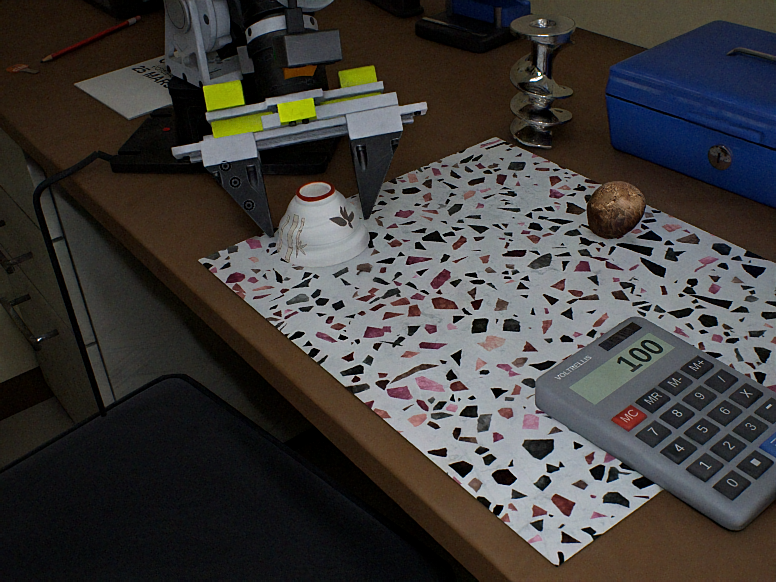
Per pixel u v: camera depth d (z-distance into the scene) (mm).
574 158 847
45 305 1416
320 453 1632
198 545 882
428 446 554
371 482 1566
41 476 961
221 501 922
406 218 777
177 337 1375
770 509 496
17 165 1179
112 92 1061
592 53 1057
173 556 876
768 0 914
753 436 517
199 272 734
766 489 490
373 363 622
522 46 1091
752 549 475
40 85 1105
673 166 809
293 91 725
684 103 768
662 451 512
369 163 744
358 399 595
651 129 807
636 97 803
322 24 1210
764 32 847
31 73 1142
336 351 636
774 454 507
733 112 735
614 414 539
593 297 666
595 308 655
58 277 940
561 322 644
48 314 1425
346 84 760
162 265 755
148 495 931
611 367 571
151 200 840
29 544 885
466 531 500
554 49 832
